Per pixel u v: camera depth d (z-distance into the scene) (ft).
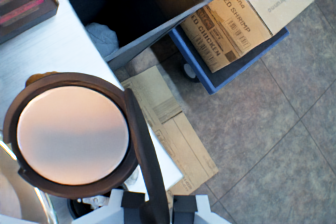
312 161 5.764
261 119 5.581
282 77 6.060
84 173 0.617
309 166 5.701
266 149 5.436
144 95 4.825
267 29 3.735
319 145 5.948
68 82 0.549
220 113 5.290
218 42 4.295
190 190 4.638
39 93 0.554
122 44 4.926
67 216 1.462
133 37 4.654
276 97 5.860
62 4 1.813
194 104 5.150
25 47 1.647
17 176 1.088
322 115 6.204
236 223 4.777
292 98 6.010
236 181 5.019
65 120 0.579
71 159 0.601
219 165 4.992
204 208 0.457
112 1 4.587
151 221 0.390
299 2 4.070
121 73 4.810
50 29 1.739
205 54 4.587
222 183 4.912
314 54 6.608
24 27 1.618
